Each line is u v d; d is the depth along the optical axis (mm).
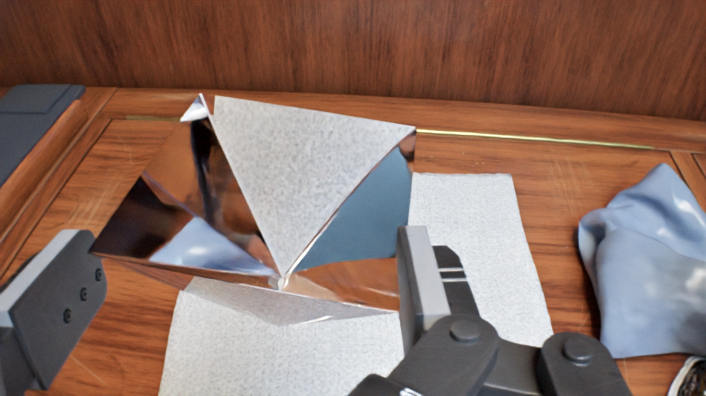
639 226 435
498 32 549
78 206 473
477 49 566
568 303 394
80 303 117
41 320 100
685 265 335
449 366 78
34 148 497
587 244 423
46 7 567
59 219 460
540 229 454
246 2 550
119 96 620
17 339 93
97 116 588
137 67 620
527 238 446
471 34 554
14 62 625
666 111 592
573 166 520
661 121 586
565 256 430
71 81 641
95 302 125
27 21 581
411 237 117
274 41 582
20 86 621
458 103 605
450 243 437
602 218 406
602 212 418
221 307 387
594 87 582
